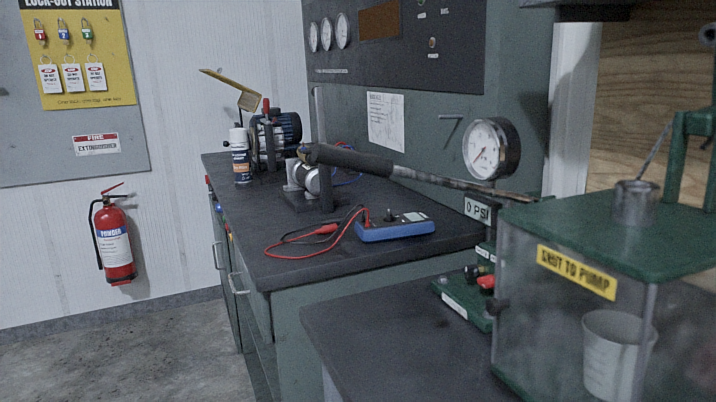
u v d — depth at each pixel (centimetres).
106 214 227.2
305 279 99.6
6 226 225.6
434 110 133.0
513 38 104.5
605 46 94.2
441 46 124.1
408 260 109.9
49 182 227.9
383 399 59.6
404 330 74.7
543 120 113.7
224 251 190.0
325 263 100.9
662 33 83.2
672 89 83.0
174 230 256.6
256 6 244.0
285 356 103.6
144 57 230.1
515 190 115.9
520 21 104.1
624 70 91.1
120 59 224.2
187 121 245.1
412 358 67.6
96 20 216.6
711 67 76.6
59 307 243.9
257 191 161.4
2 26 204.6
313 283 101.7
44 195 228.5
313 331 75.5
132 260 239.7
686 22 79.2
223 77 178.3
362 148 188.6
